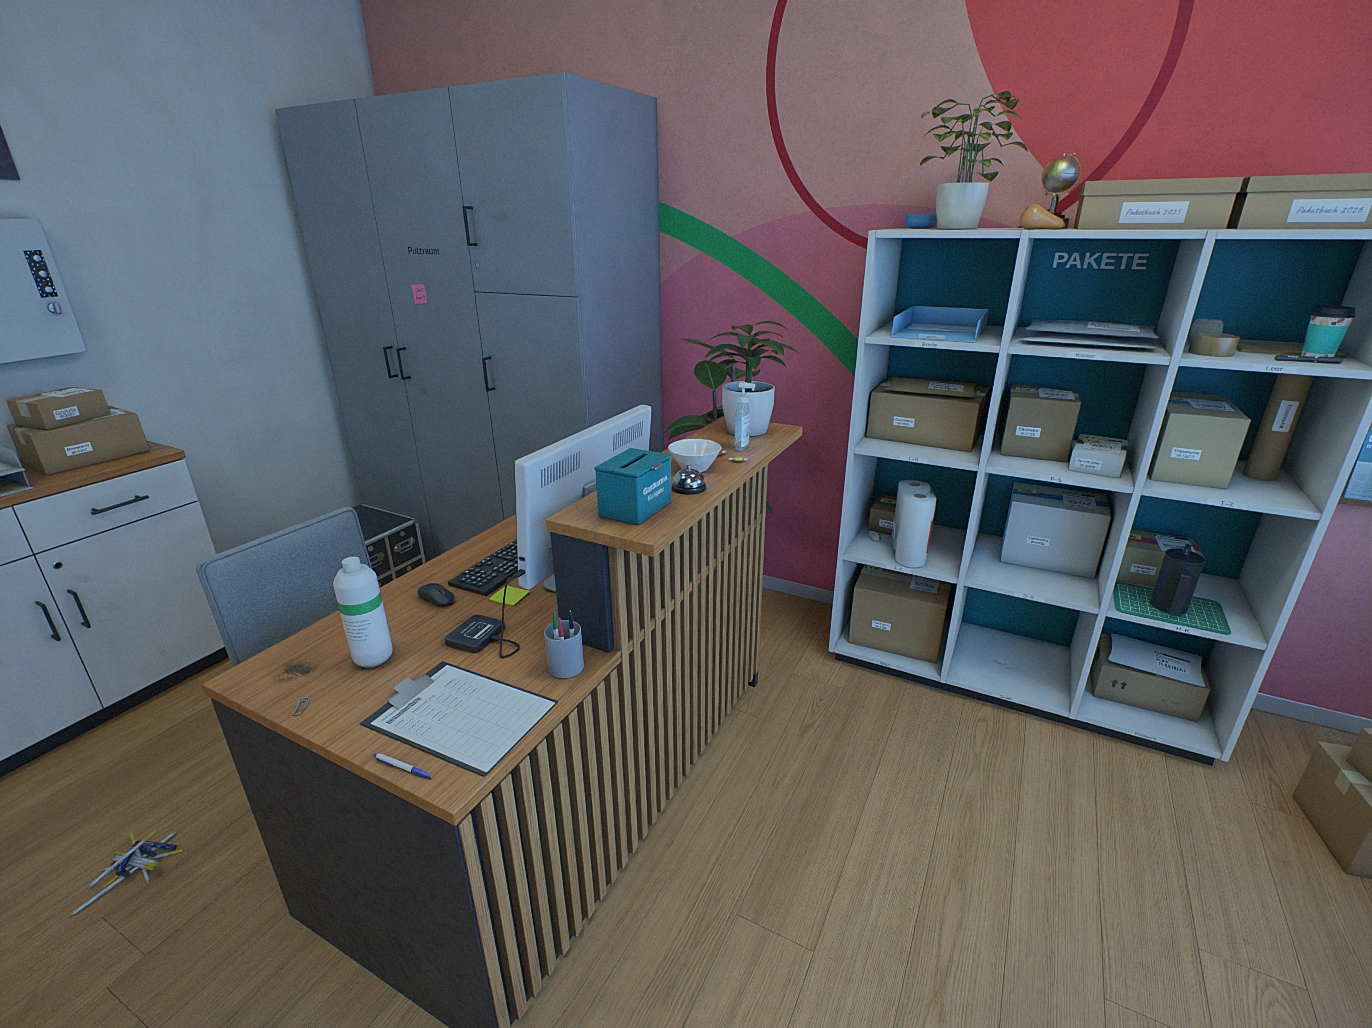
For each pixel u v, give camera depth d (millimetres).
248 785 1543
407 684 1424
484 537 2116
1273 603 1974
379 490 3425
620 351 2759
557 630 1465
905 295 2478
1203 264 1713
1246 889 1788
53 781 2175
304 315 3185
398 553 3073
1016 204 2227
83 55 2326
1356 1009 1516
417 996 1521
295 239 3082
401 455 3240
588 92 2293
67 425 2253
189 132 2642
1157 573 2244
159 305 2659
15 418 2235
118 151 2458
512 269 2532
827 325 2665
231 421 2980
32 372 2360
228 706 1427
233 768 2219
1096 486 2017
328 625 1663
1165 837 1939
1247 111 1893
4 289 2192
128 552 2355
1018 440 2207
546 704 1379
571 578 1515
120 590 2354
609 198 2505
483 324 2697
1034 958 1627
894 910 1743
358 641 1458
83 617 2235
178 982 1595
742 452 1895
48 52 2247
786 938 1679
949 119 1944
